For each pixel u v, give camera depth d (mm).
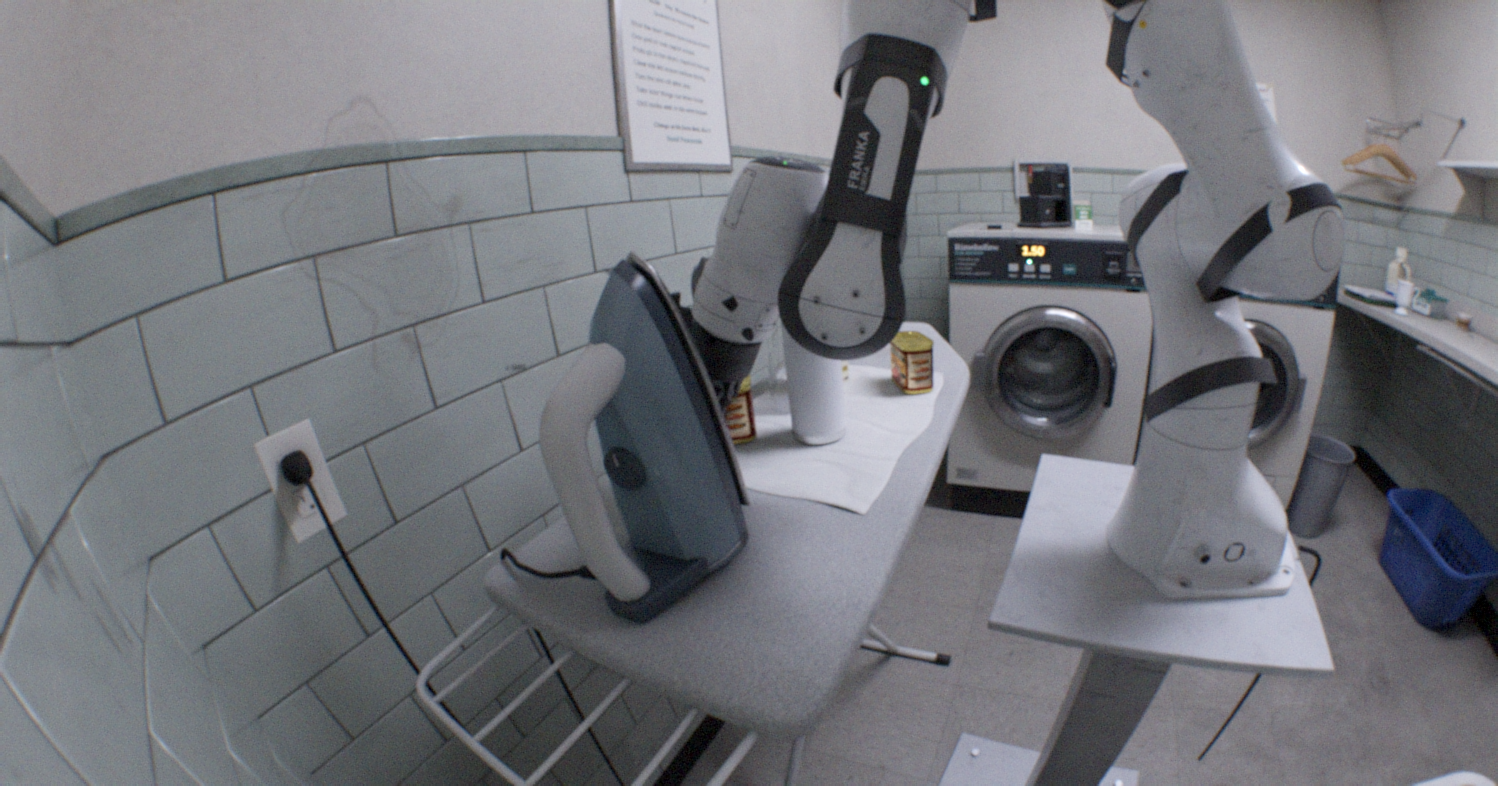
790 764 852
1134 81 308
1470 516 717
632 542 444
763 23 1089
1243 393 331
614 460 382
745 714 304
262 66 246
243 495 291
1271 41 1259
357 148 370
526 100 567
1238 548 357
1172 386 374
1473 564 645
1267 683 867
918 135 333
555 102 612
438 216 483
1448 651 558
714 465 421
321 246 359
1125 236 438
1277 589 329
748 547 483
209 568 246
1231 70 242
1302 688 795
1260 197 243
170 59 148
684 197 906
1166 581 384
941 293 2386
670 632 378
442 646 496
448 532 521
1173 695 962
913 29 319
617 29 671
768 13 1104
